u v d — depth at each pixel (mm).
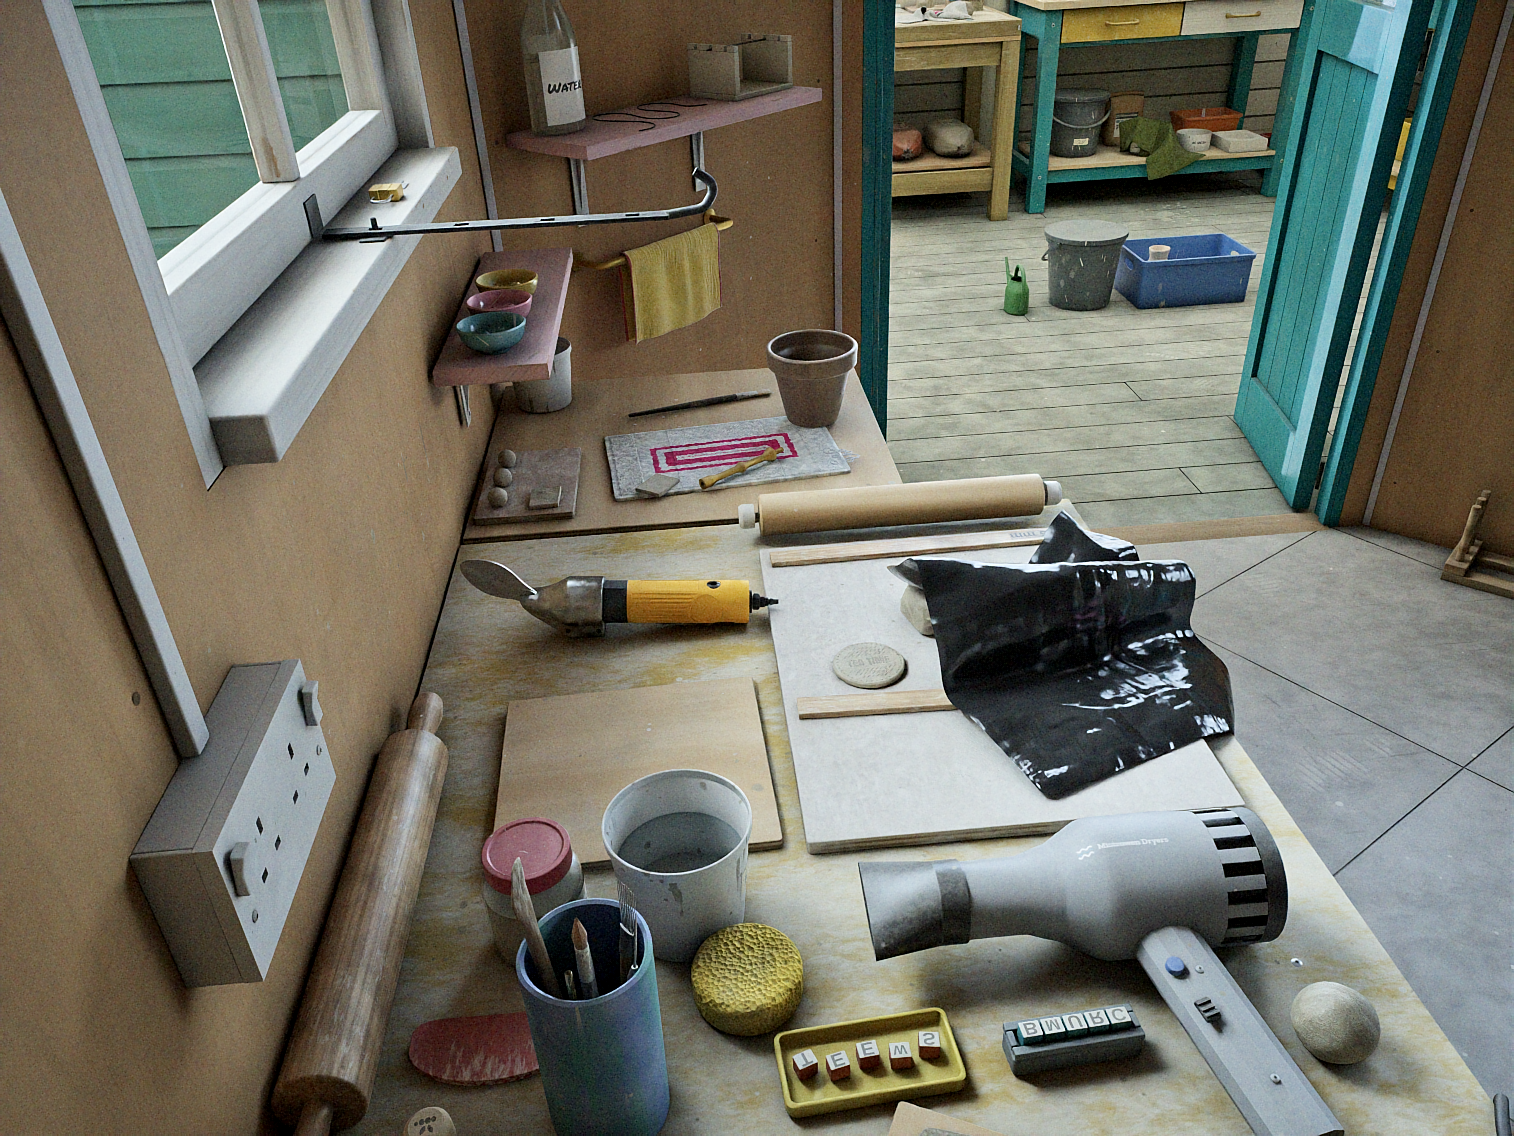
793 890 792
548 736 932
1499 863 1774
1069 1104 649
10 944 420
